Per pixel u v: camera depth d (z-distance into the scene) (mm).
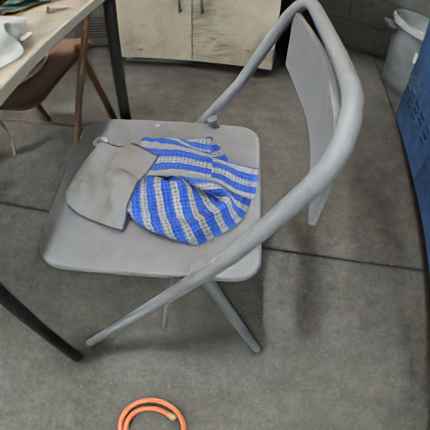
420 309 988
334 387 863
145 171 628
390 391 841
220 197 616
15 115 1492
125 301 1004
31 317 624
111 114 1320
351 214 1196
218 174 640
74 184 644
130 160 634
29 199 1205
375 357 907
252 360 915
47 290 1010
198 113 1474
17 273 1036
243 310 999
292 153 1353
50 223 609
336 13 1751
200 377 885
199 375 889
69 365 883
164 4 1374
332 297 1021
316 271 1071
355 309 997
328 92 396
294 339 949
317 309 1000
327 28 386
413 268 1074
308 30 477
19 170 1287
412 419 780
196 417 820
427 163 1080
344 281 1051
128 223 613
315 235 1145
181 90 1569
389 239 1140
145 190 619
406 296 1016
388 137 1445
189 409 833
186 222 586
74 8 536
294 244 1125
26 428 755
